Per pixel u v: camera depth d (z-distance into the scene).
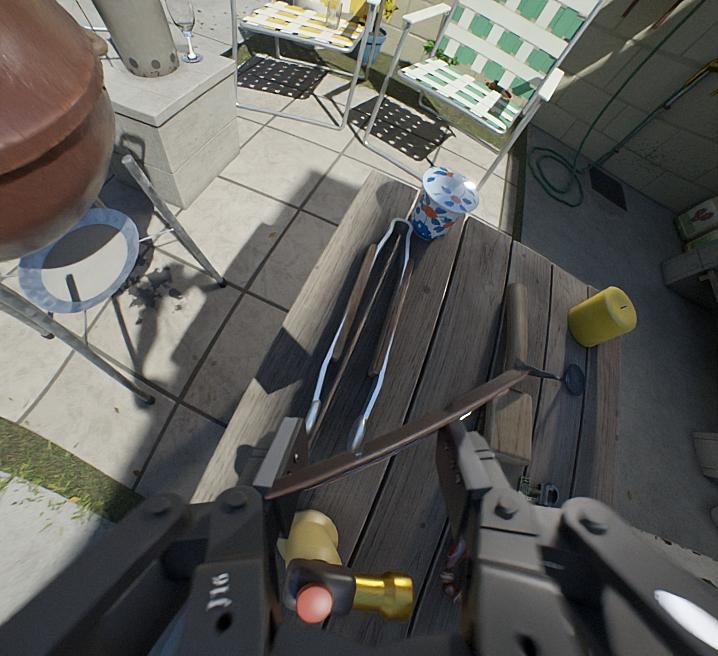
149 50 0.710
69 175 0.324
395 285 0.389
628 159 1.831
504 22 1.060
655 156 1.748
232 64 0.874
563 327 0.435
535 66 1.100
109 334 0.863
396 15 1.685
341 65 1.736
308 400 0.324
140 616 0.053
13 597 0.594
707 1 1.295
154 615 0.053
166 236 1.035
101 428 0.754
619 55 1.458
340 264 0.396
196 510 0.067
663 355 1.323
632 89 1.541
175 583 0.059
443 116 1.656
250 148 1.278
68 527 0.645
